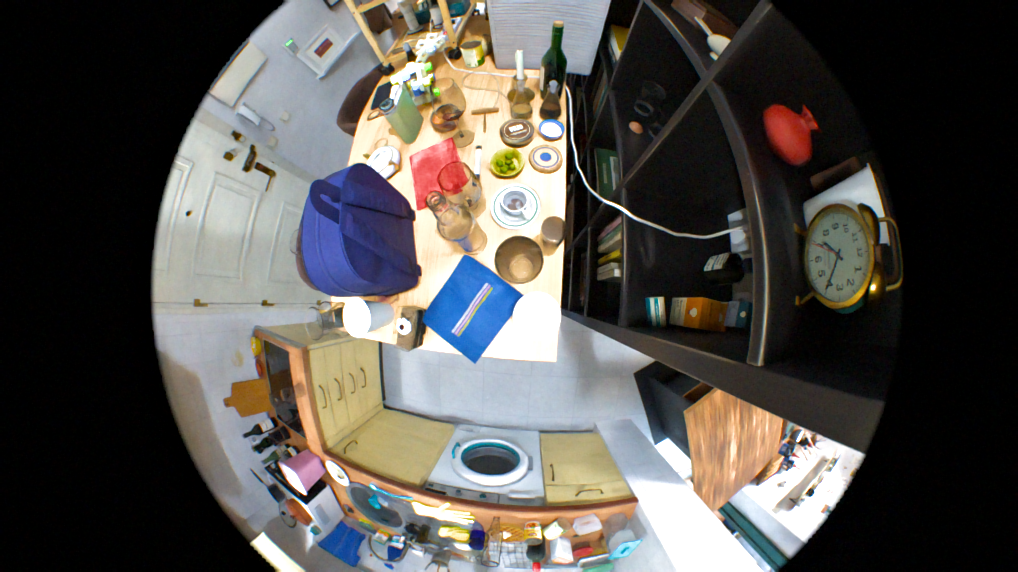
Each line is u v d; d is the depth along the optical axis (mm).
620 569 507
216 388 319
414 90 454
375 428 1159
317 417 745
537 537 597
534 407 1603
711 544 286
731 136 147
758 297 141
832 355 91
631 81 456
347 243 303
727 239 496
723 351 207
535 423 1598
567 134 1594
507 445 1294
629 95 512
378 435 1095
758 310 140
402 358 1614
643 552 460
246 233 608
